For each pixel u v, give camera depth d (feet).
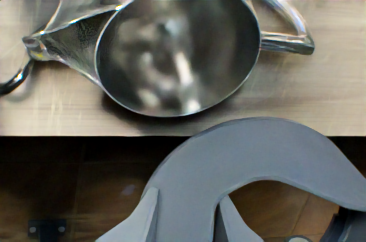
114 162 5.139
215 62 0.999
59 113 1.335
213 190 0.786
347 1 1.280
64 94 1.305
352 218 0.987
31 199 5.234
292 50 0.962
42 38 0.831
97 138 4.931
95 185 5.259
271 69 1.361
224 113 1.418
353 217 0.986
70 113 1.340
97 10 0.821
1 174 4.995
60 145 4.910
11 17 1.168
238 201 5.715
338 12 1.294
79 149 4.972
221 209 0.758
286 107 1.440
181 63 1.031
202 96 0.969
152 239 0.752
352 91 1.445
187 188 0.821
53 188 5.197
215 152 0.846
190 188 0.817
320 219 6.120
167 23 1.109
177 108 0.961
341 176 0.789
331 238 1.022
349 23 1.318
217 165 0.822
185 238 0.758
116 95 0.922
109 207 5.462
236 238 0.684
